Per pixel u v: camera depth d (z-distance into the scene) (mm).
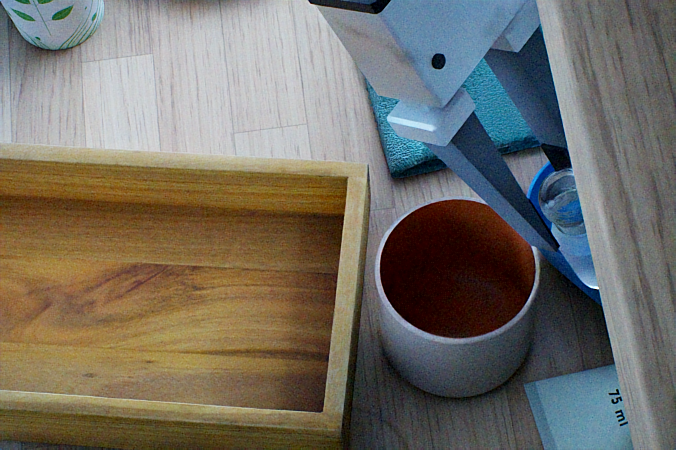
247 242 875
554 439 819
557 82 414
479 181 660
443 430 830
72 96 937
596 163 384
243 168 849
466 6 612
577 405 819
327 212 879
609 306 381
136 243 878
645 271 370
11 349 853
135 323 856
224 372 840
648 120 388
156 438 812
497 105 906
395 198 894
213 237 877
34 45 955
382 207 892
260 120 922
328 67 937
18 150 861
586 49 399
